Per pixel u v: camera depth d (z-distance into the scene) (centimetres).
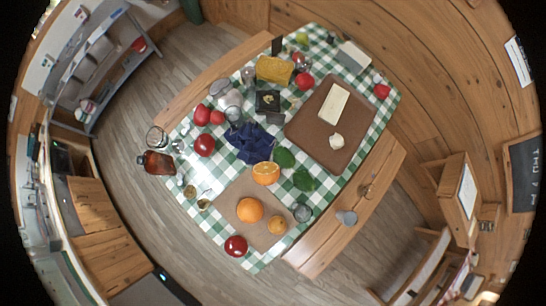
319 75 72.4
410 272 119.0
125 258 82.0
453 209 50.2
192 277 115.9
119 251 81.6
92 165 117.5
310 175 64.1
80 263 33.5
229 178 62.8
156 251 118.2
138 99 145.8
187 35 163.6
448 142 62.3
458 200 45.7
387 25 50.6
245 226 59.3
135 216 123.3
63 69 52.1
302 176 60.6
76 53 59.6
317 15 75.7
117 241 87.7
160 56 151.3
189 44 160.3
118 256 76.4
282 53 74.1
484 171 40.2
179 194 60.7
